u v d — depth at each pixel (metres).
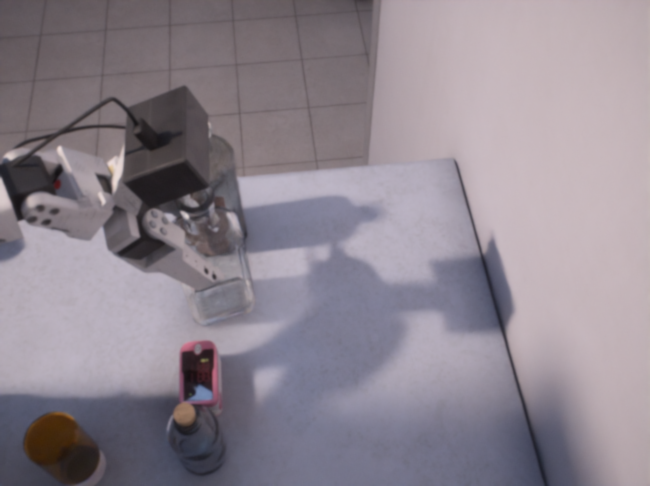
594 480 0.477
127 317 0.644
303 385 0.610
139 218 0.494
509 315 0.625
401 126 1.046
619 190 0.403
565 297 0.496
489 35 0.604
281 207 0.712
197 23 2.185
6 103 1.997
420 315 0.647
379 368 0.619
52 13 2.205
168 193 0.442
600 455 0.464
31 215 0.428
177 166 0.422
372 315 0.647
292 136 1.939
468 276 0.670
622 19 0.380
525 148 0.545
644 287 0.385
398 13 0.985
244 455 0.577
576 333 0.483
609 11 0.394
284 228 0.698
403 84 1.000
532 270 0.556
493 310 0.651
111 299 0.654
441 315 0.647
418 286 0.664
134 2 2.236
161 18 2.196
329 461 0.575
